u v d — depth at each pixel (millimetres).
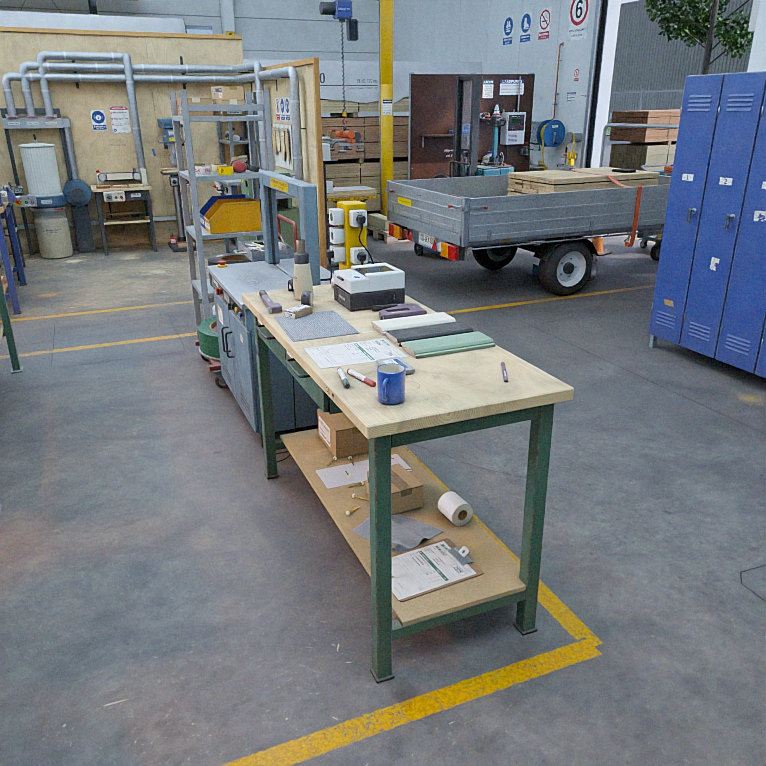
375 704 2101
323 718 2056
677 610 2477
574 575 2659
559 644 2325
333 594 2568
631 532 2921
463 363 2231
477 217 5696
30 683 2199
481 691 2142
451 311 6036
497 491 3235
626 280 7004
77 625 2437
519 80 10209
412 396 1983
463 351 2335
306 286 2944
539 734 1999
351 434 3114
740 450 3595
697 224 4522
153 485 3319
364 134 10826
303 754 1944
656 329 4985
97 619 2463
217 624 2429
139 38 8229
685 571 2680
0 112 7958
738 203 4222
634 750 1951
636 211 6289
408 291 6697
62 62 7904
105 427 3924
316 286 3196
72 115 8230
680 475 3361
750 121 4074
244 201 4949
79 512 3108
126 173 8310
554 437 3750
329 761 1924
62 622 2452
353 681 2184
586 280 6466
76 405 4217
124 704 2115
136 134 8342
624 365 4760
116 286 6981
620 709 2080
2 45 7763
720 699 2115
